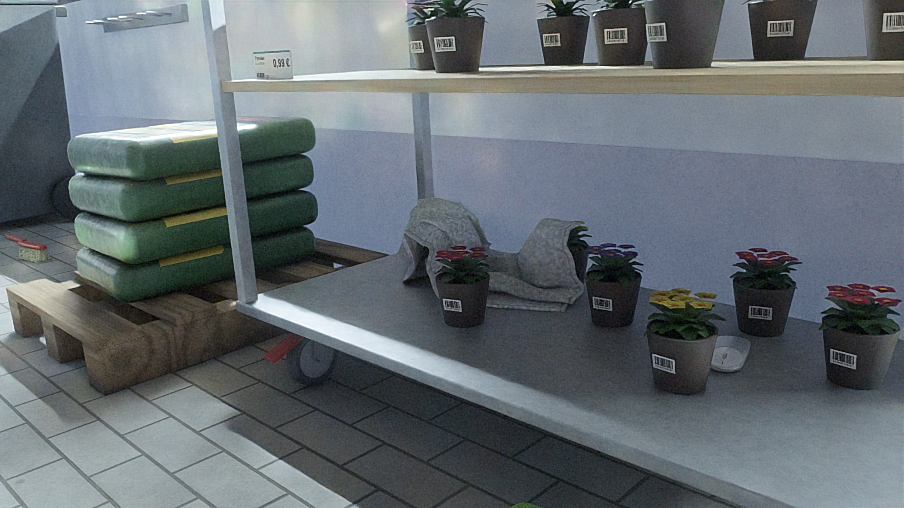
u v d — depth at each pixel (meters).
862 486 0.799
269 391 1.521
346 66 2.071
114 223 1.710
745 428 0.932
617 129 1.518
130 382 1.571
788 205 1.309
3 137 3.094
